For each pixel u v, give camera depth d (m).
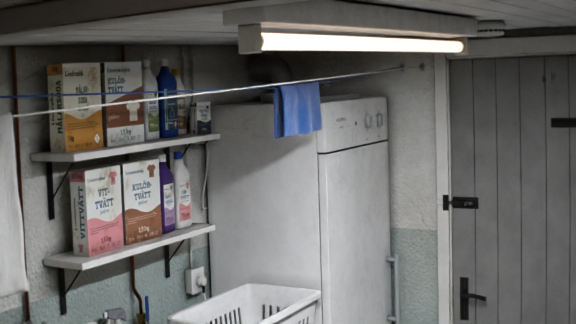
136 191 2.911
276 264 3.318
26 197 2.653
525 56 3.324
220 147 3.432
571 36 3.157
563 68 3.201
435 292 3.590
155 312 3.222
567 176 3.224
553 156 3.251
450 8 2.074
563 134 3.221
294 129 2.757
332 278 3.211
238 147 3.380
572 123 3.194
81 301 2.874
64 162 2.801
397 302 3.629
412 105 3.588
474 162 3.446
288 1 0.351
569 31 3.180
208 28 2.427
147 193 2.956
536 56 3.297
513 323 3.395
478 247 3.461
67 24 0.405
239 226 3.407
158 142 2.900
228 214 3.434
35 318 2.686
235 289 3.272
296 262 3.264
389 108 3.651
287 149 3.249
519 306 3.375
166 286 3.282
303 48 1.658
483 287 3.460
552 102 3.237
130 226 2.888
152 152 3.206
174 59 3.320
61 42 2.633
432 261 3.590
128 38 2.656
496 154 3.387
